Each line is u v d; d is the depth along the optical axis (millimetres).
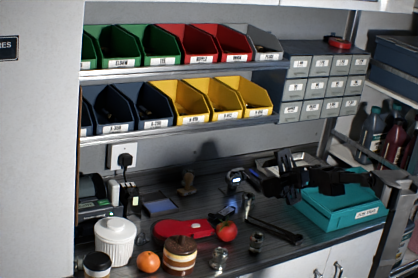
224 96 1669
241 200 1775
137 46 1353
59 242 1103
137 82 1587
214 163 1899
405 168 1894
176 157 1795
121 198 1592
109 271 1229
